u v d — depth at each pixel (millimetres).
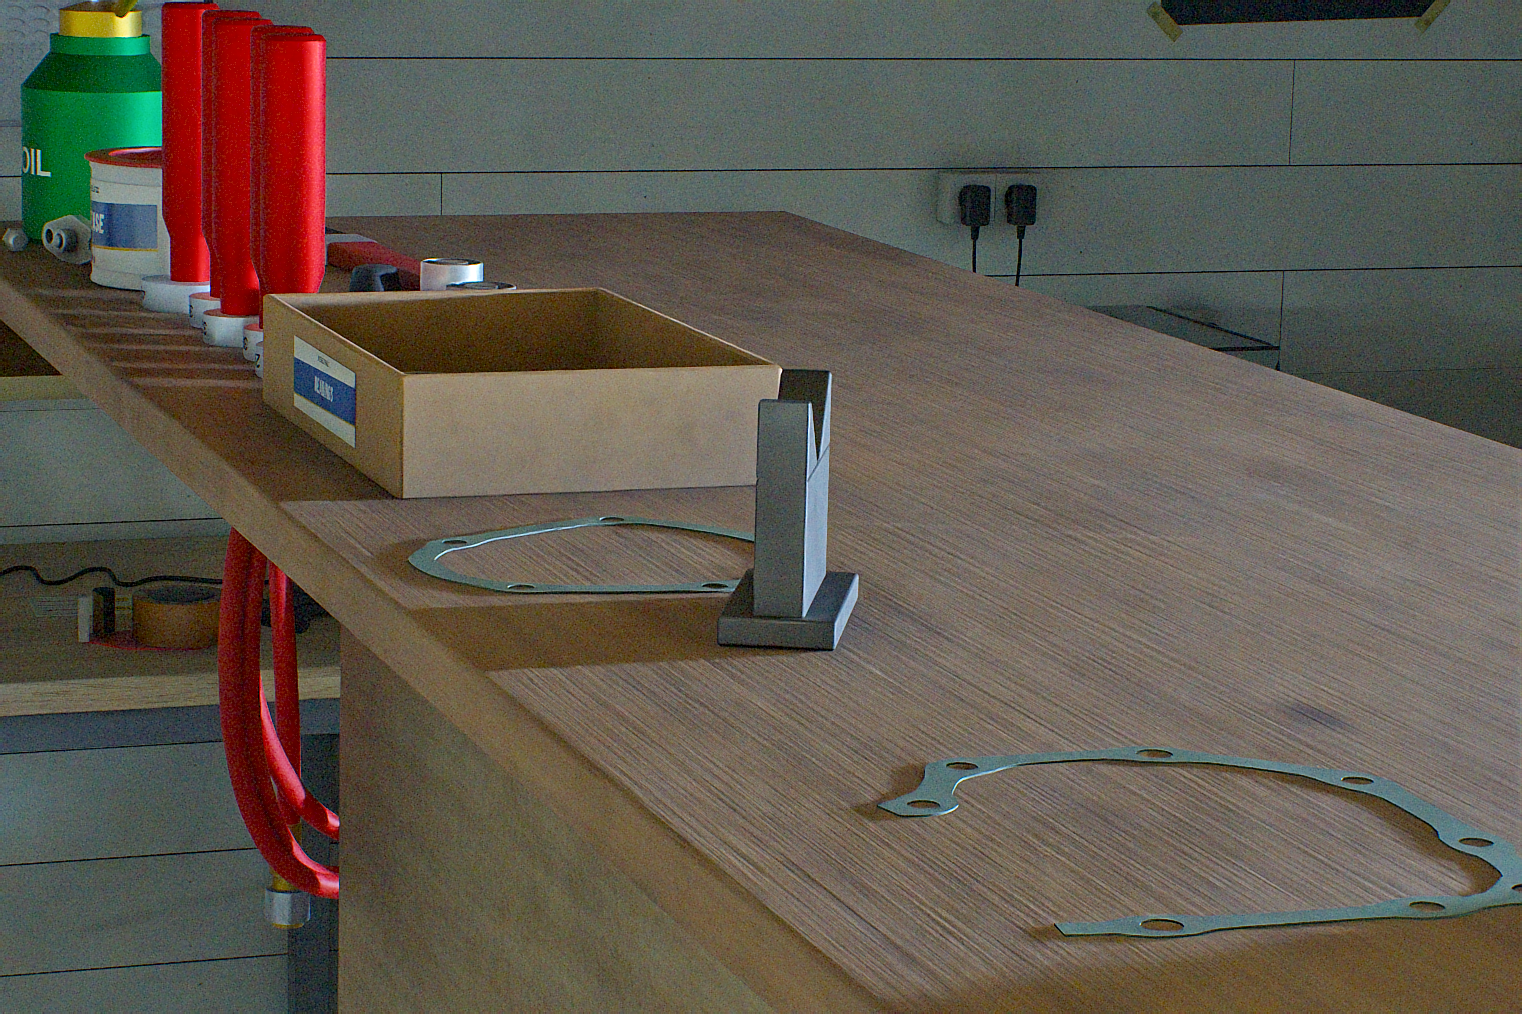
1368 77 5285
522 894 1726
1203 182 5230
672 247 1913
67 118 1833
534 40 4876
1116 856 834
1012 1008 728
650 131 4950
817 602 1047
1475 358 5423
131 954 4918
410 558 1129
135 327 1588
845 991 743
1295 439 1386
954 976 746
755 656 1017
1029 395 1472
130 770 4873
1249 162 5247
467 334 1426
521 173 4903
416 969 1914
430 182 4864
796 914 785
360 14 4794
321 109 1448
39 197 1849
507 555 1141
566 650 1018
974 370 1532
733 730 936
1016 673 1005
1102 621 1072
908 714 957
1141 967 755
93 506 4795
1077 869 823
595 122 4923
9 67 4392
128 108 1836
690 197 4985
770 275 1813
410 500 1224
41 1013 4892
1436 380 5408
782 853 829
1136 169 5192
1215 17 5189
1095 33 5135
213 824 4923
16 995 4876
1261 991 742
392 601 1074
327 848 4898
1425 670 1022
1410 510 1253
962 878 814
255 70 1487
